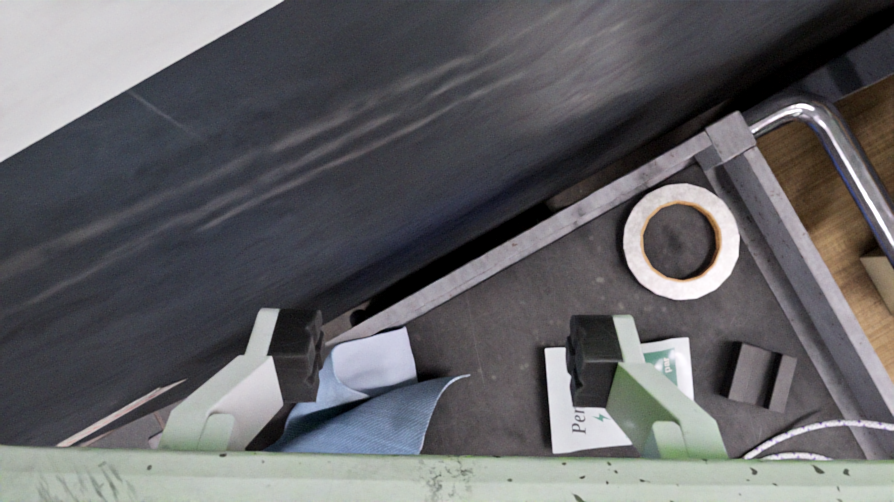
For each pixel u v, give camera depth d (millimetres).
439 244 811
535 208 1244
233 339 562
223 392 141
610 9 200
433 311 523
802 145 1041
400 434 461
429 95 185
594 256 521
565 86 278
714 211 513
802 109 502
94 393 412
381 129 192
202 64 103
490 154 346
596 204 483
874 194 498
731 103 1243
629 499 116
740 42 464
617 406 157
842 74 651
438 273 1244
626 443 505
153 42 90
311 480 117
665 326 519
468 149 298
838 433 513
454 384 520
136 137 115
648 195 514
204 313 343
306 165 186
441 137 245
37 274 153
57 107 93
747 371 500
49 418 410
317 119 155
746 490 117
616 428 499
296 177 193
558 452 506
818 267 478
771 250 521
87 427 620
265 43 108
